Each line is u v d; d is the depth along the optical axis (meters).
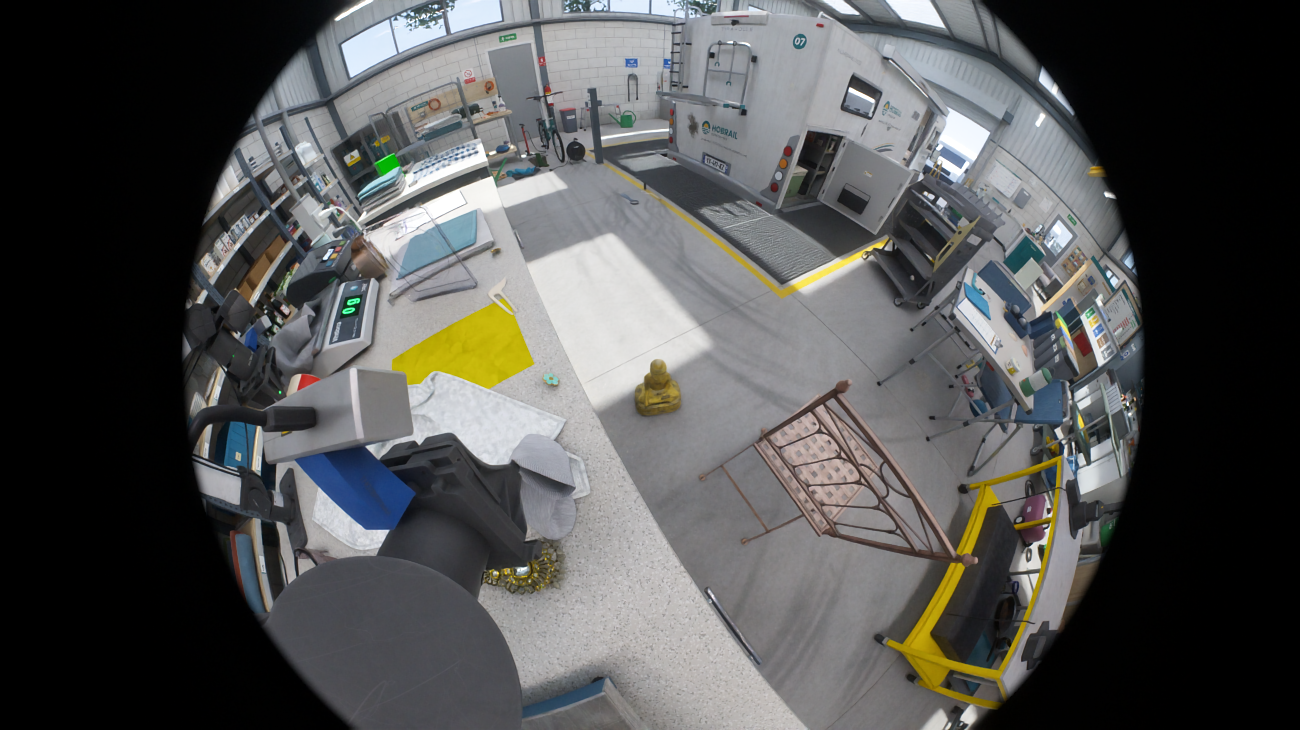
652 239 2.135
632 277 1.854
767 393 1.383
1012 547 0.553
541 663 0.193
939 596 0.614
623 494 0.313
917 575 0.825
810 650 0.712
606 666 0.200
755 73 1.791
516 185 2.883
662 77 4.602
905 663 0.569
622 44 3.596
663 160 3.365
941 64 2.562
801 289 1.869
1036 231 2.538
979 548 0.647
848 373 1.471
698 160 3.178
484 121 2.684
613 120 5.044
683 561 0.949
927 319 1.713
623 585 0.255
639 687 0.187
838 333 1.645
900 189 1.996
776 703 0.167
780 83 1.685
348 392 0.050
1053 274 2.408
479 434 0.325
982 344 0.762
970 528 0.754
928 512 0.272
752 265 1.994
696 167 3.233
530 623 0.220
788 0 3.303
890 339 1.647
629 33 3.425
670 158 3.572
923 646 0.492
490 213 0.706
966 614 0.459
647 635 0.224
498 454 0.313
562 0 2.334
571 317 1.630
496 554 0.116
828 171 2.562
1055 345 1.319
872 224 2.488
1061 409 0.523
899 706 0.415
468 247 0.565
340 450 0.056
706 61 2.009
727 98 2.232
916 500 0.286
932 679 0.371
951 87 2.704
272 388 0.186
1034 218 2.740
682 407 1.326
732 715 0.163
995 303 0.969
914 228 1.750
